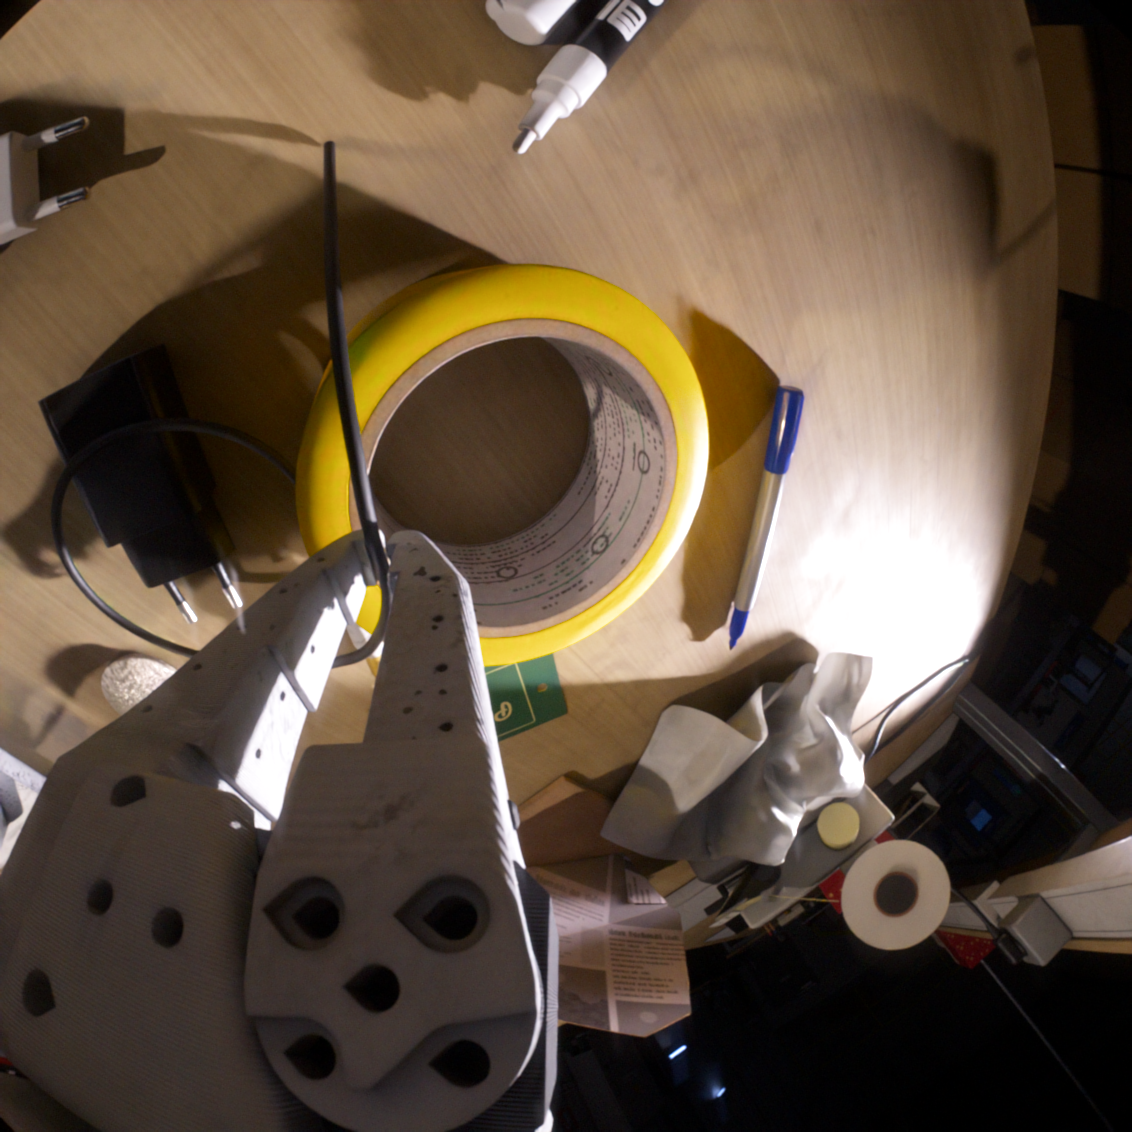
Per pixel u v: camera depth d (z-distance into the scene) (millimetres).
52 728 131
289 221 95
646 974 243
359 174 95
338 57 73
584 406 159
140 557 107
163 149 68
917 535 311
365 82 80
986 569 442
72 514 104
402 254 112
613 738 278
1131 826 355
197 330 99
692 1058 4009
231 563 138
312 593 76
